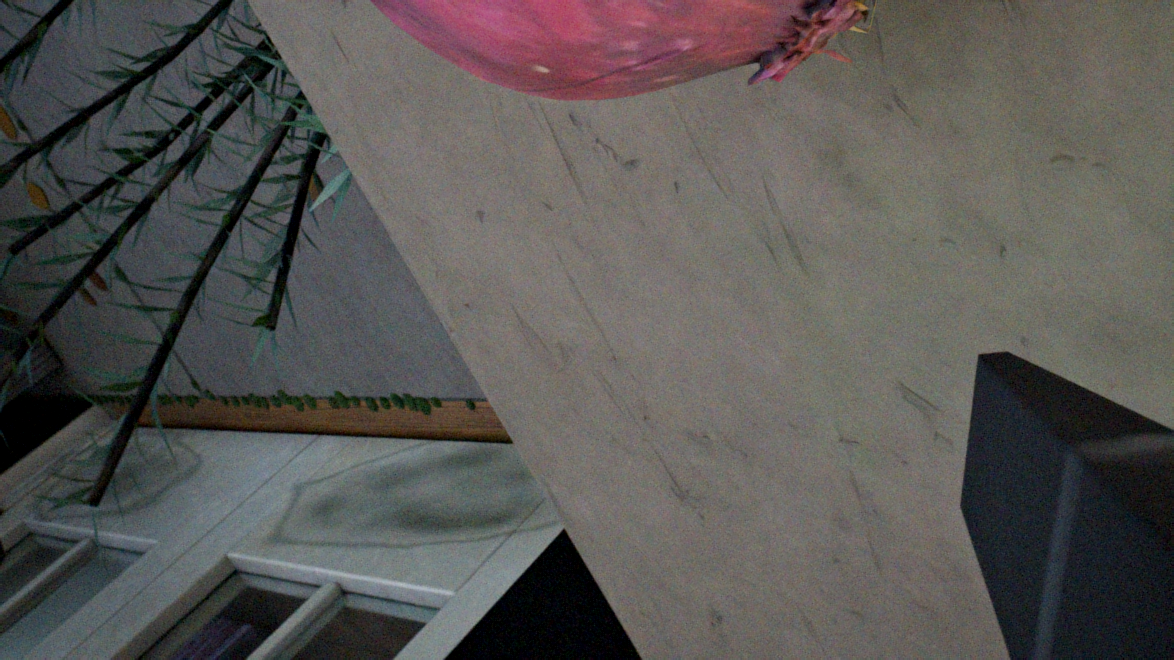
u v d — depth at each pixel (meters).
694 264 0.274
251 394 1.973
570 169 0.282
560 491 0.352
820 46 0.172
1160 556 0.054
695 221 0.267
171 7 1.559
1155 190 0.203
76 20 1.710
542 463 0.350
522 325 0.323
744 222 0.259
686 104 0.252
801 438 0.282
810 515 0.293
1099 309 0.220
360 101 0.315
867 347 0.256
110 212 0.595
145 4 1.590
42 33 0.602
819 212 0.246
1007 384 0.069
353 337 1.705
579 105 0.270
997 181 0.219
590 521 0.350
